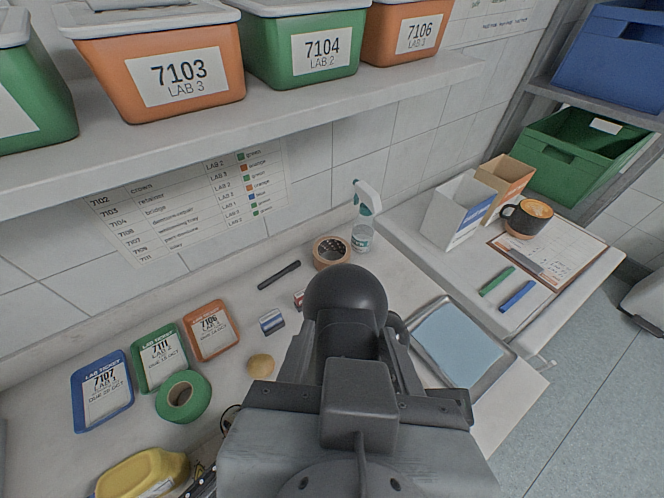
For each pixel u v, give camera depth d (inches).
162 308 24.20
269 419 4.76
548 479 44.25
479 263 31.14
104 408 19.34
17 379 20.31
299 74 11.41
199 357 21.49
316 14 10.22
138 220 18.33
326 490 3.46
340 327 9.51
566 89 33.99
